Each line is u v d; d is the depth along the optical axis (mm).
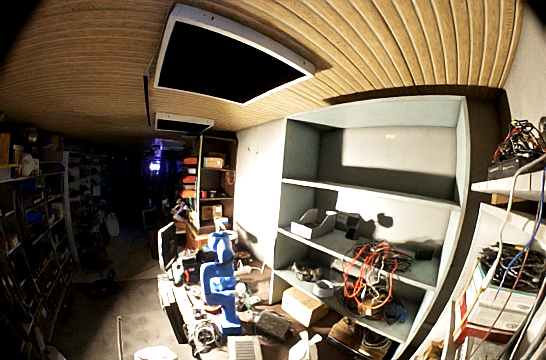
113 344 794
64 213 1346
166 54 441
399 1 200
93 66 369
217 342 726
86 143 2098
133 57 449
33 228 610
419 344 597
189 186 1867
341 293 860
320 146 1217
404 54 415
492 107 369
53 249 922
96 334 760
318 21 370
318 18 356
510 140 140
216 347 688
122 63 455
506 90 217
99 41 247
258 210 1825
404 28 292
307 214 1096
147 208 4003
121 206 5360
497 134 378
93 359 457
